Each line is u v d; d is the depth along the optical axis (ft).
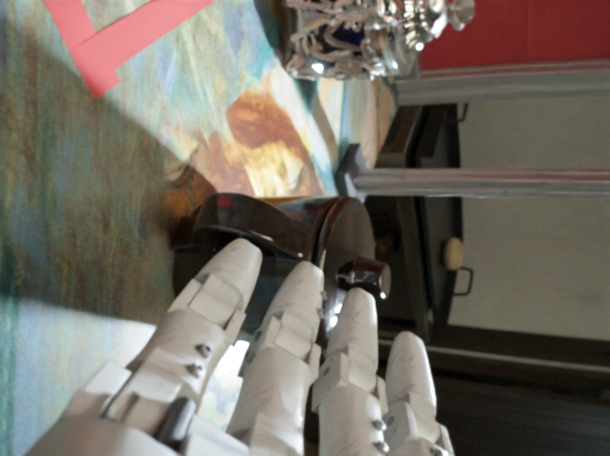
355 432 0.275
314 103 1.247
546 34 1.821
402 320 4.496
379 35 0.916
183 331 0.253
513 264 4.703
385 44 0.931
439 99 2.055
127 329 0.655
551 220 4.662
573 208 4.461
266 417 0.233
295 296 0.374
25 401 0.500
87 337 0.587
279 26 1.042
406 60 1.027
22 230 0.496
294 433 0.236
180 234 0.726
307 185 1.228
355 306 0.431
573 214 4.509
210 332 0.268
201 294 0.300
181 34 0.732
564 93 1.820
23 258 0.498
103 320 0.612
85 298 0.583
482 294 4.523
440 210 3.938
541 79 1.818
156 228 0.705
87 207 0.582
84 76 0.563
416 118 3.130
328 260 0.640
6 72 0.464
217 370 0.873
